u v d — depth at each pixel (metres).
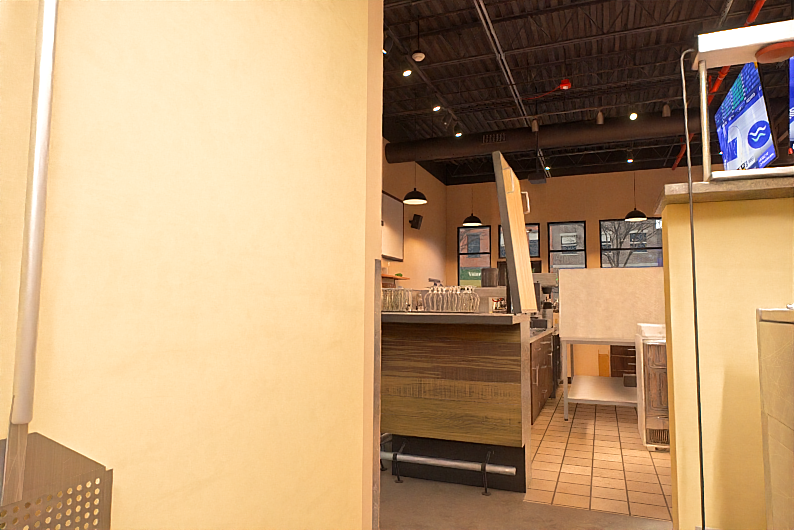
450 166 13.984
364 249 1.925
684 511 1.490
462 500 3.009
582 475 3.467
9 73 0.775
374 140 2.037
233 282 1.235
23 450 0.739
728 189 1.385
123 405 0.944
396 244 10.367
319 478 1.582
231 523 1.207
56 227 0.836
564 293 5.195
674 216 1.561
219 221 1.195
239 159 1.267
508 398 3.087
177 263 1.073
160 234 1.033
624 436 4.517
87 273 0.884
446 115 6.543
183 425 1.077
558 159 12.960
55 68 0.841
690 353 1.517
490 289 4.266
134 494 0.961
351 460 1.784
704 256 1.524
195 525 1.101
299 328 1.499
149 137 1.014
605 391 5.479
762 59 1.524
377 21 2.095
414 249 11.490
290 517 1.432
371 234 1.988
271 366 1.368
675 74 7.372
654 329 4.142
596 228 12.501
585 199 12.648
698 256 1.530
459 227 13.785
